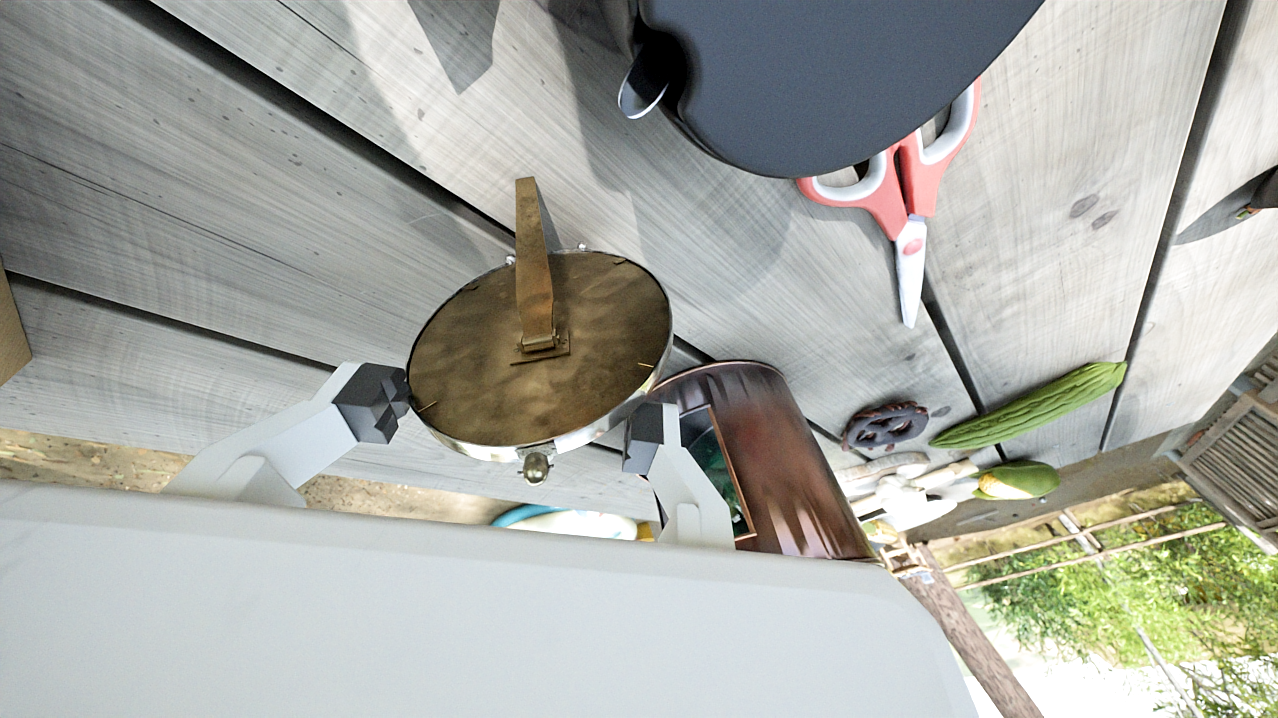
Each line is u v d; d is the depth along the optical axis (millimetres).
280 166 146
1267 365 2515
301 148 143
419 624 61
